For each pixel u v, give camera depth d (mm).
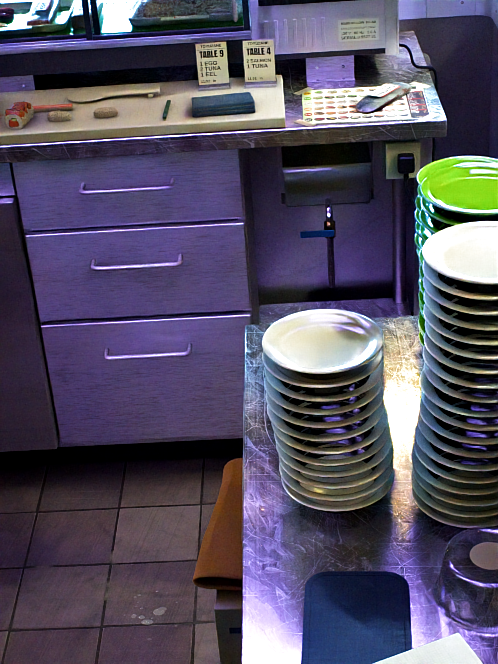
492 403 1436
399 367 1895
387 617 1433
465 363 1539
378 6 2717
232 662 1873
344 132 2593
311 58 2807
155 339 2935
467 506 1530
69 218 2771
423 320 1650
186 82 2804
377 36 2752
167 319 2908
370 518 1593
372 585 1481
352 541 1557
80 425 3066
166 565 2867
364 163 2805
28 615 2751
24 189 2734
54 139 2605
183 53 2777
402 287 3417
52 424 3036
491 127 3227
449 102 3220
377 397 1536
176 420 3057
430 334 1431
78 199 2746
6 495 3132
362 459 1527
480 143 3279
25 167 2706
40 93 2806
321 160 2832
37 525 3023
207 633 2671
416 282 2816
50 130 2602
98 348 2949
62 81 2943
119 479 3160
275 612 1458
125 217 2769
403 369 1890
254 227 3410
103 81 2923
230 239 2797
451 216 1528
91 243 2803
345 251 3448
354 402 1496
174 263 2780
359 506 1568
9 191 2739
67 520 3032
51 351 2954
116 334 2928
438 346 1459
